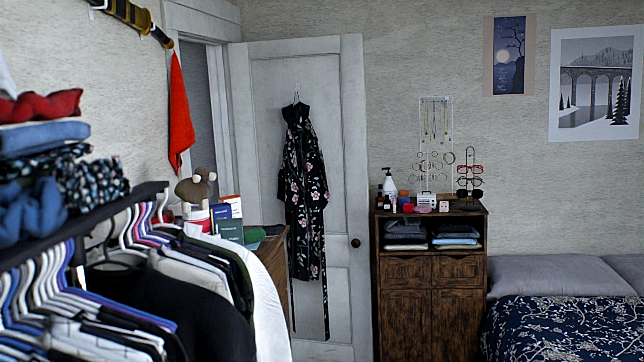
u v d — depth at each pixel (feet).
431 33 9.681
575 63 9.482
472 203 9.196
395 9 9.670
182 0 7.071
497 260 9.713
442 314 9.085
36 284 2.766
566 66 9.511
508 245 10.323
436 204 9.261
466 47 9.658
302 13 9.882
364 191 9.122
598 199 9.935
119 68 5.478
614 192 9.872
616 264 9.419
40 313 2.728
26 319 2.636
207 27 8.123
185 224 4.345
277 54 9.070
